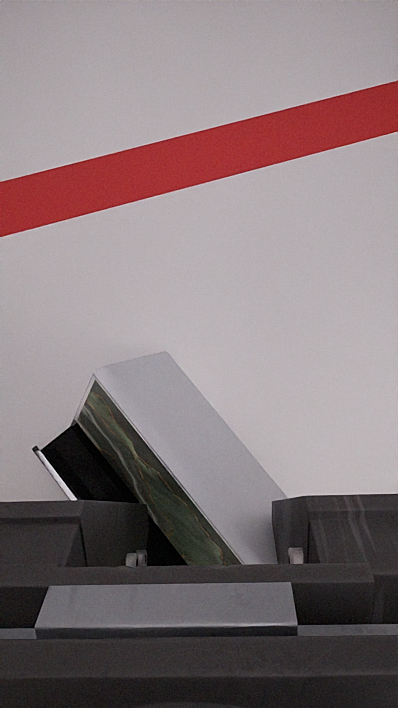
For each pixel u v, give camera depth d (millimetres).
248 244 251
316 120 266
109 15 274
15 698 77
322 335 243
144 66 269
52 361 236
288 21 278
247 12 278
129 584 89
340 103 269
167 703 76
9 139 258
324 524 106
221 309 244
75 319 240
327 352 242
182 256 249
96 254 247
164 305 243
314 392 238
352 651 76
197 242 250
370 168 262
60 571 93
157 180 256
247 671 74
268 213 255
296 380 239
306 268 250
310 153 262
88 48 270
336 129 265
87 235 249
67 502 112
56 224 249
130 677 75
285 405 236
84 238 249
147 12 276
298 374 239
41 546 103
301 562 114
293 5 280
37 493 224
